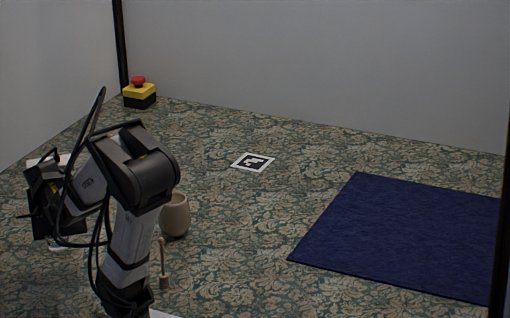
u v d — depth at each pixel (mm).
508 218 1061
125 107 2554
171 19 2491
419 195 2051
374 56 2268
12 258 1870
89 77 2497
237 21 2401
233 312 1687
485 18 2100
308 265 1819
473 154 2234
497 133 2206
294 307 1696
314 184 2121
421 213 1980
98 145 1378
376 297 1715
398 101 2290
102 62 2541
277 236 1922
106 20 2523
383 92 2298
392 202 2027
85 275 1809
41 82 2307
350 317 1663
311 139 2336
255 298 1725
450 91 2216
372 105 2328
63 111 2414
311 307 1694
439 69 2205
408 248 1856
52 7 2294
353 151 2268
